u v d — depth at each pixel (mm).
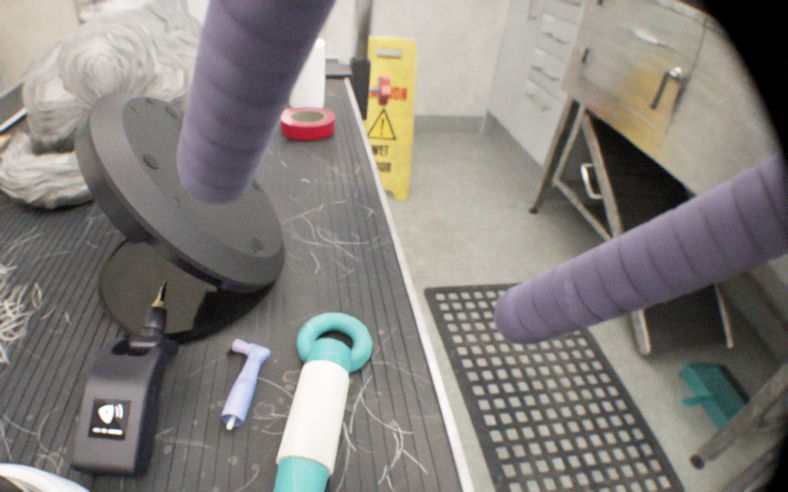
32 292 274
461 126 2385
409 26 2008
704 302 1224
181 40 353
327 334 251
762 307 1264
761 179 59
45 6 1784
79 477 185
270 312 264
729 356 1217
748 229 62
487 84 2220
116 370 191
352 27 2005
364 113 661
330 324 244
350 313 264
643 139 1087
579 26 1306
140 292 269
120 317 250
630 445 1007
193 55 352
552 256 1576
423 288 1437
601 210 1832
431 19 1986
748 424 799
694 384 1113
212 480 186
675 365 1196
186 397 218
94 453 177
